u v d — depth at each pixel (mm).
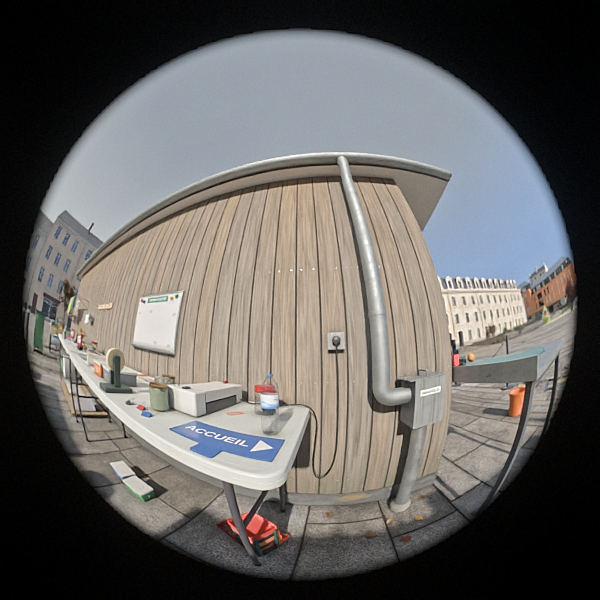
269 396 421
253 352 896
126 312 1166
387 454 618
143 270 1280
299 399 792
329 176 1265
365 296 905
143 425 245
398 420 677
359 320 872
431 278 876
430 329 793
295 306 947
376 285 765
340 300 918
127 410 276
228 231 1197
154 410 371
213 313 1006
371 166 1113
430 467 510
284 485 623
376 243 995
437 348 754
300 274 995
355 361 813
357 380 782
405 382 636
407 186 1227
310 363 841
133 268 1342
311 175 1270
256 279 1026
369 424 699
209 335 960
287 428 453
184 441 257
